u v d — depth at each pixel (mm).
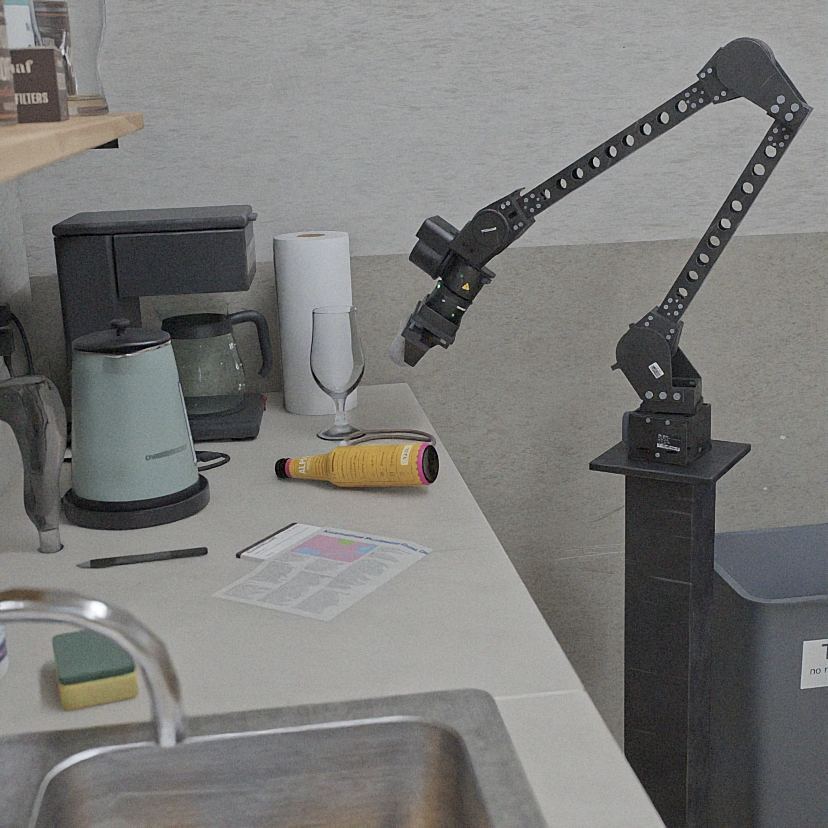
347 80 2029
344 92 2033
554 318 2178
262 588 1293
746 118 2134
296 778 1011
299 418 1956
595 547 2300
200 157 2028
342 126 2046
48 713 1050
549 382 2207
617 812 874
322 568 1325
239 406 1908
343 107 2039
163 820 1003
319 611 1230
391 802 1026
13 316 1756
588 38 2064
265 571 1335
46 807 934
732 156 2148
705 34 2089
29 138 770
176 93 1998
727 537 2216
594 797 894
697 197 2158
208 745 996
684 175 2145
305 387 1960
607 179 2128
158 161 2021
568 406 2223
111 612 767
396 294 2129
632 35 2073
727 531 2328
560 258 2152
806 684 1990
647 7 2064
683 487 1700
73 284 1759
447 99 2058
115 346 1474
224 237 1756
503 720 1007
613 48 2074
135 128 1543
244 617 1225
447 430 2203
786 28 2104
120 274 1760
